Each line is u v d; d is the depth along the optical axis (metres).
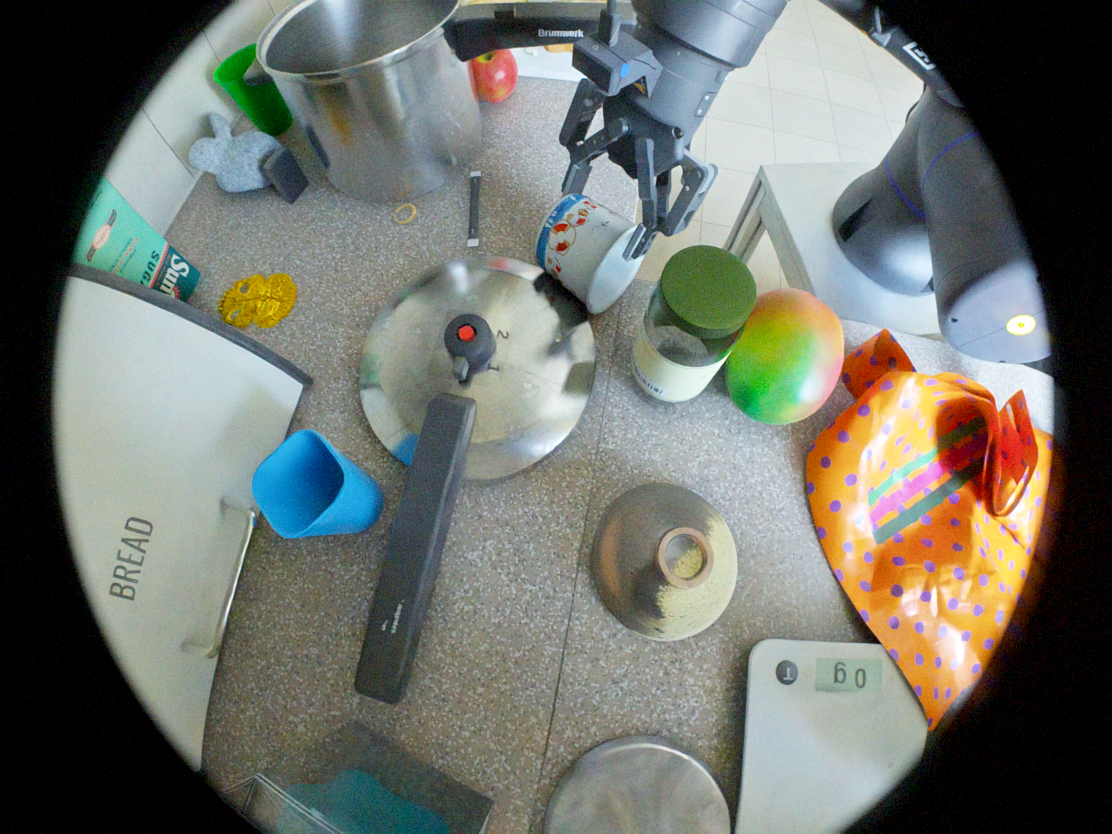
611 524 0.355
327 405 0.421
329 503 0.378
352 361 0.436
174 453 0.304
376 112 0.399
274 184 0.486
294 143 0.555
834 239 0.593
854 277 0.570
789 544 0.364
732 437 0.398
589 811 0.291
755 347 0.353
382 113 0.402
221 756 0.312
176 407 0.307
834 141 1.757
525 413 0.378
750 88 1.880
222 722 0.323
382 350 0.405
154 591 0.284
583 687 0.333
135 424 0.284
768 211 0.650
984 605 0.300
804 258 0.582
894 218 0.504
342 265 0.478
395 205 0.505
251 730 0.322
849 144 1.751
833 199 0.619
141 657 0.266
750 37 0.248
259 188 0.528
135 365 0.288
